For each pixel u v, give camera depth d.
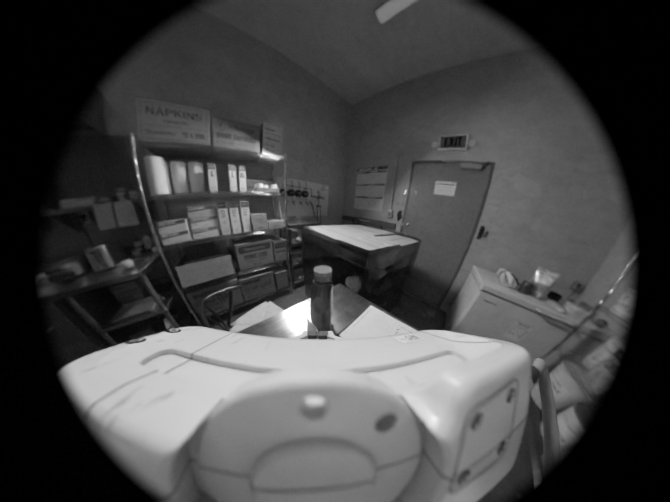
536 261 0.760
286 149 1.409
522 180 0.704
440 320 1.471
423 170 1.395
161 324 0.798
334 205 2.397
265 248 1.344
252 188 1.175
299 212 1.925
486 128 0.759
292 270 1.786
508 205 0.864
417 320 1.488
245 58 0.607
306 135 1.490
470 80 0.629
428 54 0.621
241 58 0.589
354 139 1.922
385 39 0.577
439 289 1.644
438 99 0.928
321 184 2.000
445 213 1.374
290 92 1.068
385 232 1.405
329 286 0.320
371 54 0.763
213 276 0.995
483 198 1.024
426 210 1.533
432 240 1.580
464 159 1.031
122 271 0.430
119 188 0.424
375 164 1.832
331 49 0.738
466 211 1.194
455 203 1.257
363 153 1.905
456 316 1.106
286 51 0.731
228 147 0.739
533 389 0.418
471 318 0.909
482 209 1.062
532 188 0.660
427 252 1.668
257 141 0.881
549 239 0.642
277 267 1.706
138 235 0.672
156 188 0.519
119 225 0.453
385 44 0.627
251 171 1.252
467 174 1.065
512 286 0.714
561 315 0.394
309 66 0.956
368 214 2.208
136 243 0.630
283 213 1.747
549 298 0.574
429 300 1.783
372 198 2.060
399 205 1.781
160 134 0.411
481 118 0.747
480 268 1.136
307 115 1.355
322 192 2.078
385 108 1.382
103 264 0.373
